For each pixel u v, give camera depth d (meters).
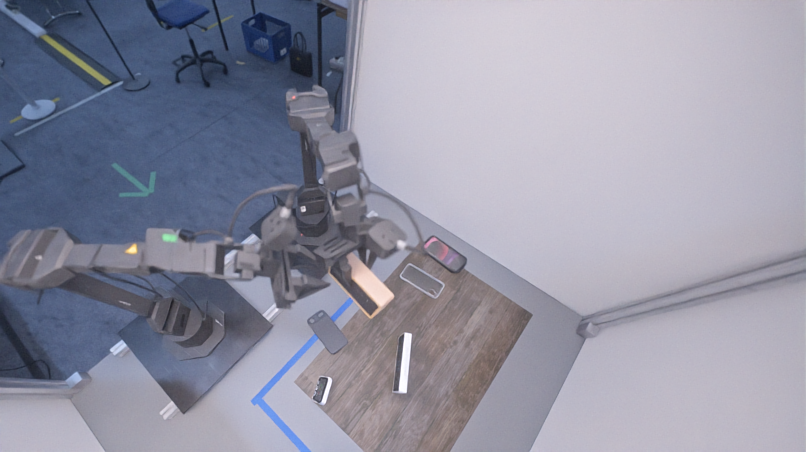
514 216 0.769
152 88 2.678
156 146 2.336
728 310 0.528
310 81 2.746
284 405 0.735
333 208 0.370
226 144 2.353
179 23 2.241
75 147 2.324
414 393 0.748
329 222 0.935
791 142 0.397
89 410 0.726
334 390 0.749
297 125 0.491
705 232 0.525
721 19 0.368
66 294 1.756
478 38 0.552
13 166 2.184
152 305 0.601
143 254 0.347
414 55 0.654
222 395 0.744
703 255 0.551
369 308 0.488
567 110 0.537
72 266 0.361
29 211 2.034
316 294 0.872
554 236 0.731
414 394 0.747
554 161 0.611
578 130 0.547
